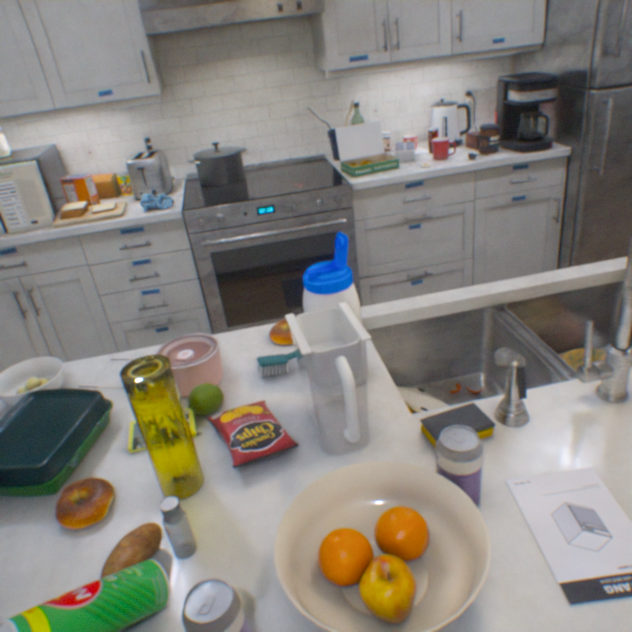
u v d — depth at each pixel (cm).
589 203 263.8
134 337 268.2
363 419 92.3
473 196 267.4
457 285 289.8
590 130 247.6
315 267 104.8
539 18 262.4
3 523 89.4
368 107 297.5
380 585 65.1
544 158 262.7
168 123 282.2
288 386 114.6
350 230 257.6
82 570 79.5
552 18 258.5
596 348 155.2
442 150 265.1
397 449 94.6
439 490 77.1
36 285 246.7
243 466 95.1
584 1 235.2
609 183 260.9
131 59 238.7
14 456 94.0
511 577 71.3
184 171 294.5
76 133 276.1
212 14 224.7
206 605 59.7
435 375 148.9
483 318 144.0
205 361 112.6
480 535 69.1
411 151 269.2
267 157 299.4
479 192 267.0
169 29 224.2
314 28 266.7
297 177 268.2
